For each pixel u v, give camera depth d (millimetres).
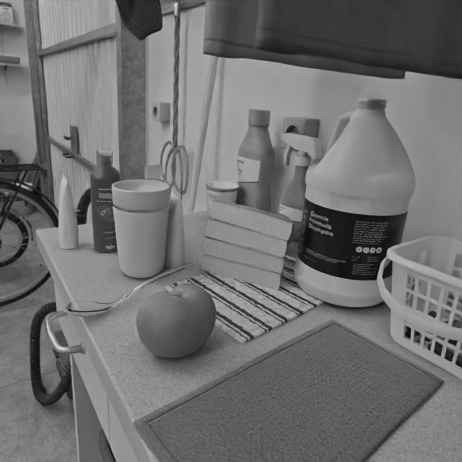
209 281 615
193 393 378
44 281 2139
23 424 1376
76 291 564
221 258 628
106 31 1716
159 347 406
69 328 741
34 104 3427
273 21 271
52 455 1268
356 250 526
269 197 923
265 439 334
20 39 3742
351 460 321
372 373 426
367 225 514
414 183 526
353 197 505
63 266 640
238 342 472
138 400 373
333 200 522
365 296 547
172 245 645
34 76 3324
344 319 539
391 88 678
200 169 1283
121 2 641
